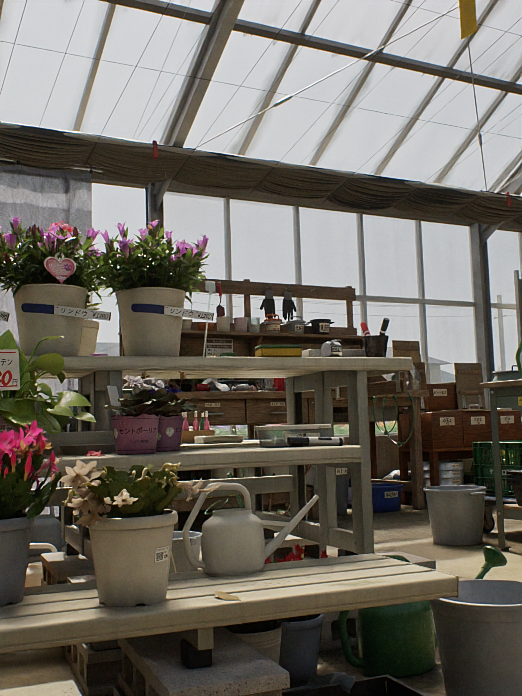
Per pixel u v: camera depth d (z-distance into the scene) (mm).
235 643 1414
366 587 1349
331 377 2296
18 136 4753
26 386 1660
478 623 1499
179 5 4674
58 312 1889
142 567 1251
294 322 5791
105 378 1953
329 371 2308
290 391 2558
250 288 5833
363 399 2151
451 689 1559
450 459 6025
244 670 1254
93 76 4933
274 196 6132
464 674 1523
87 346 2244
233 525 1499
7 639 1133
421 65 5462
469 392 6173
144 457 1563
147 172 5292
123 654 1482
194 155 5227
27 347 1896
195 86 5034
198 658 1276
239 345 5741
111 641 1777
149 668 1283
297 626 1811
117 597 1249
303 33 5067
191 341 5571
